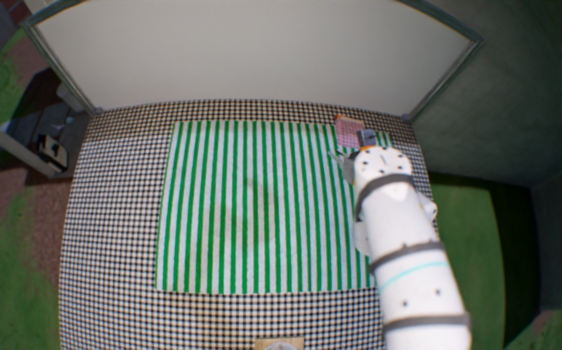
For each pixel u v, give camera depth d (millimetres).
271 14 631
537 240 1659
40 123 2103
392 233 255
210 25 680
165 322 829
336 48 750
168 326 825
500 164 1465
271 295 862
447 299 166
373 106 1068
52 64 668
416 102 960
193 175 990
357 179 350
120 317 828
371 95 988
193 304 851
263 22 667
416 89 869
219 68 901
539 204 1635
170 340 810
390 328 196
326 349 799
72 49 659
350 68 843
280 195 967
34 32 472
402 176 288
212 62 865
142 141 1041
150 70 878
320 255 901
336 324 827
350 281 872
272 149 1024
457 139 1272
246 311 846
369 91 963
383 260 248
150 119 1075
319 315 838
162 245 911
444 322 151
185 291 864
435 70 711
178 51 792
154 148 1029
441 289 176
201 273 883
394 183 286
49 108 2163
